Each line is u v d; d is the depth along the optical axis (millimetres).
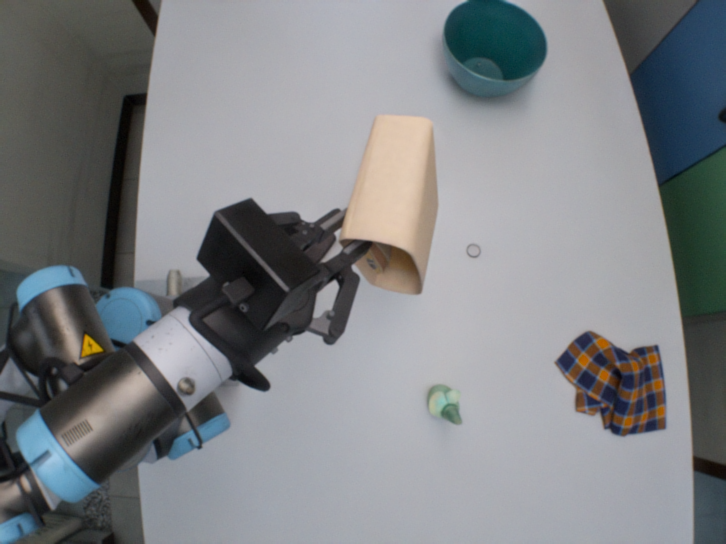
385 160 375
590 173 769
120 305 504
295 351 716
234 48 810
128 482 1440
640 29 879
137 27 1233
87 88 1347
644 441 690
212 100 791
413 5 828
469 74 675
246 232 251
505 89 692
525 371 711
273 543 664
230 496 677
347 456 689
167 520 668
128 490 1435
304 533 668
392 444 692
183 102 791
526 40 730
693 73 730
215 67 803
